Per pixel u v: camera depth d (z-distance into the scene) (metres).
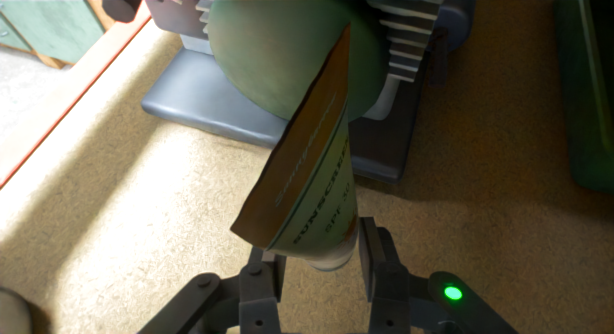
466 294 0.118
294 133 0.077
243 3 0.238
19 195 0.363
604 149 0.316
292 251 0.114
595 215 0.352
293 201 0.096
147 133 0.404
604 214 0.353
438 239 0.339
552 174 0.376
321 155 0.103
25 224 0.347
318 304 0.309
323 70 0.082
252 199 0.070
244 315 0.106
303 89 0.281
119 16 0.228
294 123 0.075
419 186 0.369
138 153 0.390
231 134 0.365
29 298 0.311
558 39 0.475
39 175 0.375
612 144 0.313
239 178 0.374
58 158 0.386
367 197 0.362
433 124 0.411
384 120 0.364
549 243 0.337
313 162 0.099
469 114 0.419
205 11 0.306
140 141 0.398
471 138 0.401
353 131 0.357
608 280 0.319
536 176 0.375
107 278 0.320
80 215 0.352
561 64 0.449
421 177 0.374
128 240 0.338
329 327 0.299
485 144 0.396
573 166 0.369
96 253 0.332
